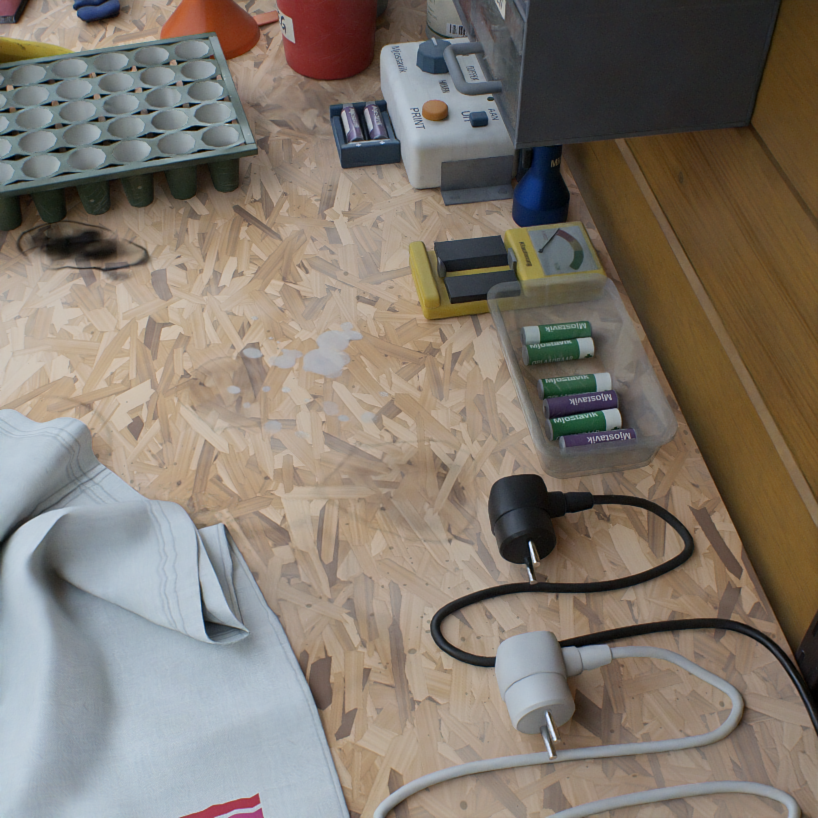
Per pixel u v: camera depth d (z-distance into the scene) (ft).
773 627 2.218
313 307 2.824
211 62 3.290
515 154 3.099
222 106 3.149
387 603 2.250
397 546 2.342
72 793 1.960
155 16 3.777
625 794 1.989
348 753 2.037
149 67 3.270
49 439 2.394
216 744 2.011
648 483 2.457
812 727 2.076
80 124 3.076
